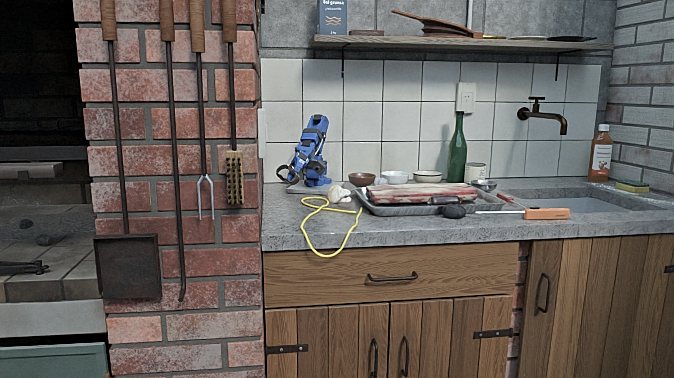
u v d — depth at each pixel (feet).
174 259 3.216
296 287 3.778
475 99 5.815
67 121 5.021
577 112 6.047
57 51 4.878
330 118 5.610
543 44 5.255
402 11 5.144
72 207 5.127
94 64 2.897
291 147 5.617
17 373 3.210
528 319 4.163
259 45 5.354
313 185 5.256
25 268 3.173
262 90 5.430
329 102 5.568
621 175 5.876
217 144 3.108
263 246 3.622
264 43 5.347
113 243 3.012
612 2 5.830
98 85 2.910
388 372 4.082
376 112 5.673
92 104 2.944
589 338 4.306
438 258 3.903
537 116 5.567
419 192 4.566
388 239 3.757
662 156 5.230
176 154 2.946
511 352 4.352
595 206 5.502
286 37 5.367
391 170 5.855
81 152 3.163
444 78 5.703
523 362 4.254
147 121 3.014
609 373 4.430
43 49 4.852
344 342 3.948
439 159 5.914
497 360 4.208
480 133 5.918
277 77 5.423
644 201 4.795
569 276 4.129
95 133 2.974
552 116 5.259
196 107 3.039
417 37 5.040
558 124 6.045
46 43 4.831
